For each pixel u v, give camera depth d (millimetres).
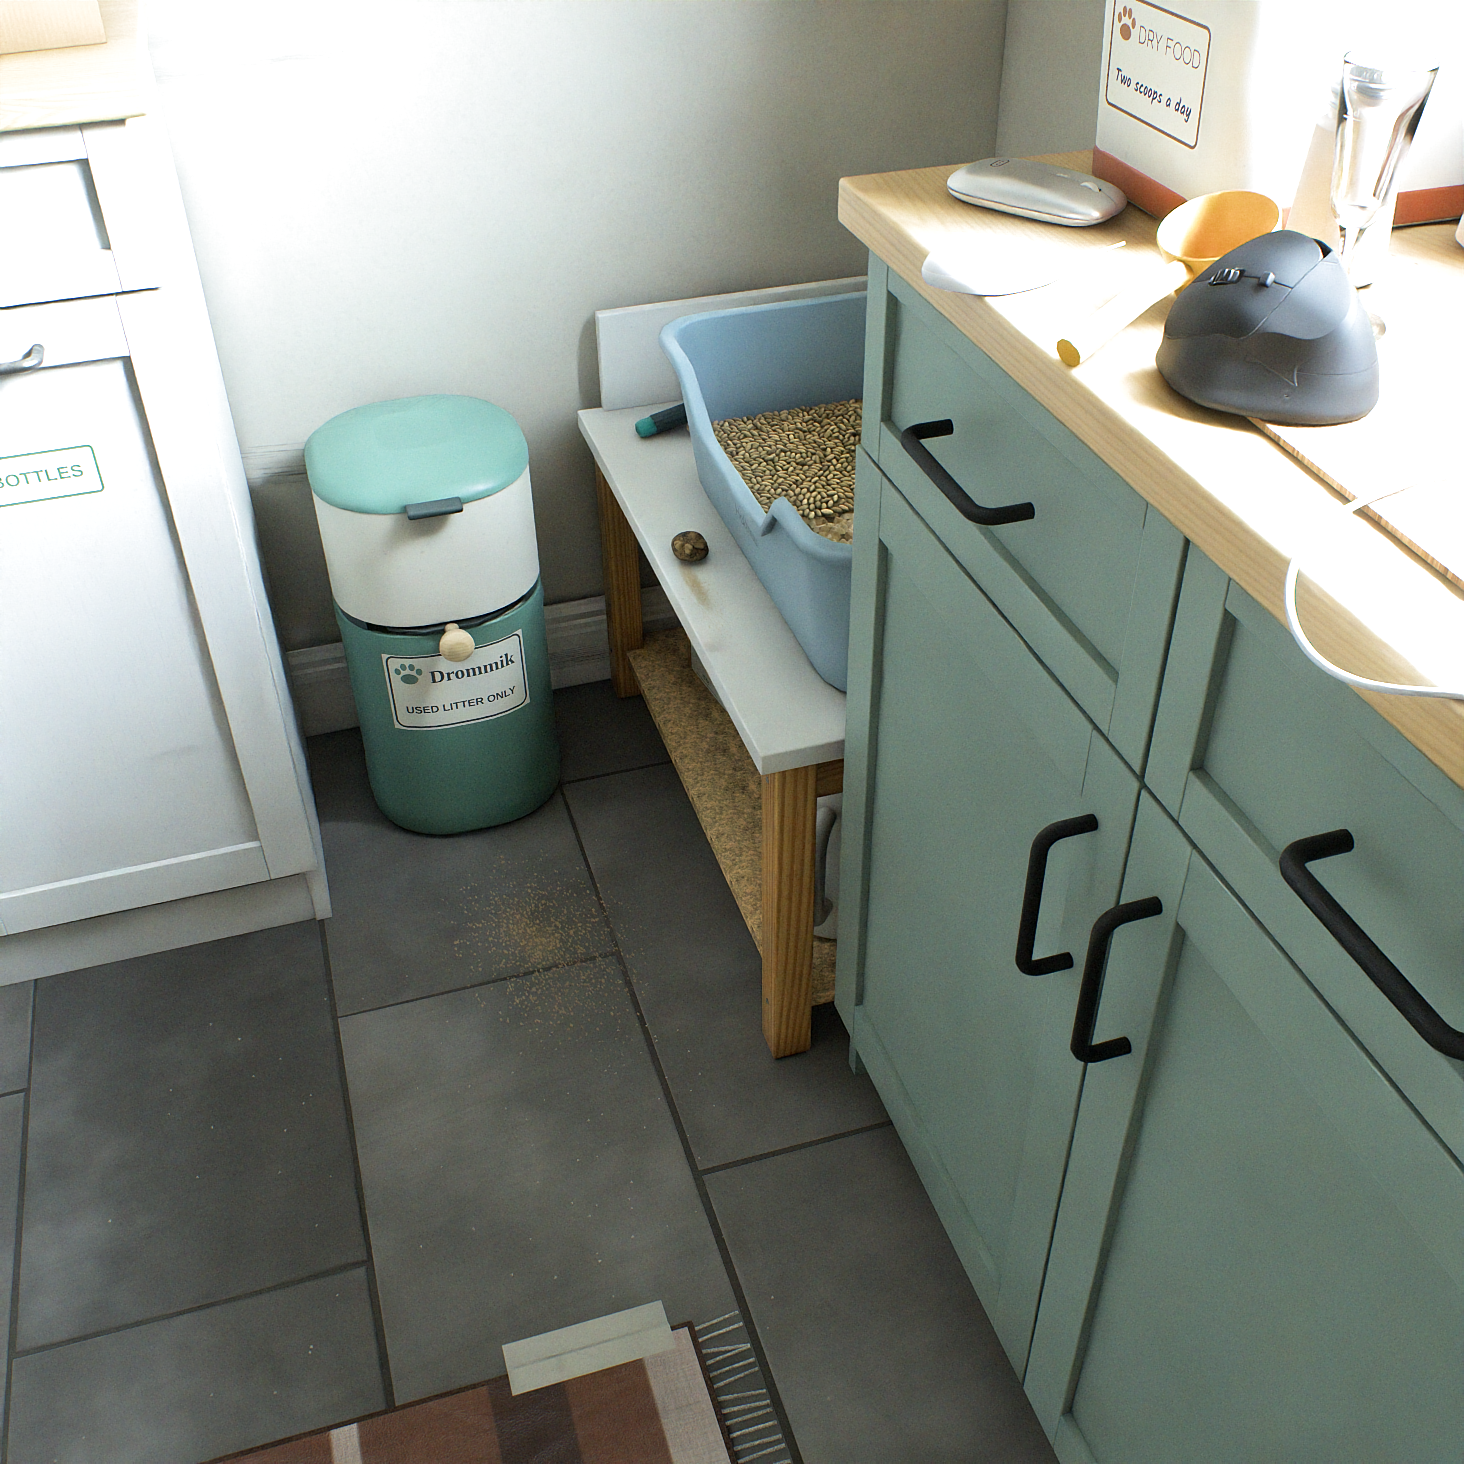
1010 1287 1128
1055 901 936
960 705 1024
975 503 846
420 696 1669
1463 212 862
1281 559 605
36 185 1167
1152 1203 886
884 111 1724
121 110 1134
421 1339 1289
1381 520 617
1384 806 610
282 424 1724
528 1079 1511
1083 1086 931
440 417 1630
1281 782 677
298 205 1591
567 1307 1311
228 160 1544
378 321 1688
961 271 815
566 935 1671
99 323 1233
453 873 1753
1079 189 901
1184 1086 820
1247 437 684
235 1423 1230
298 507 1788
